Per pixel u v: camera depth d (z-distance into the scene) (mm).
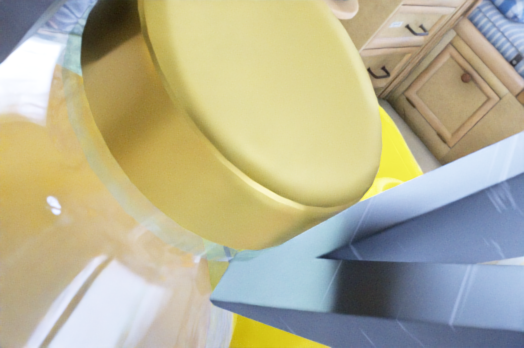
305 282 114
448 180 114
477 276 95
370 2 2160
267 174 95
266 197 94
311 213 99
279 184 95
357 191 106
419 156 2624
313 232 123
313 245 121
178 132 90
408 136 2676
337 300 107
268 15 111
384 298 102
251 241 103
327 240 119
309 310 108
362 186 108
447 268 100
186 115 90
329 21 121
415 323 96
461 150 2633
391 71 2567
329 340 112
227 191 94
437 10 2344
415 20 2320
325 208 100
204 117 91
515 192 108
